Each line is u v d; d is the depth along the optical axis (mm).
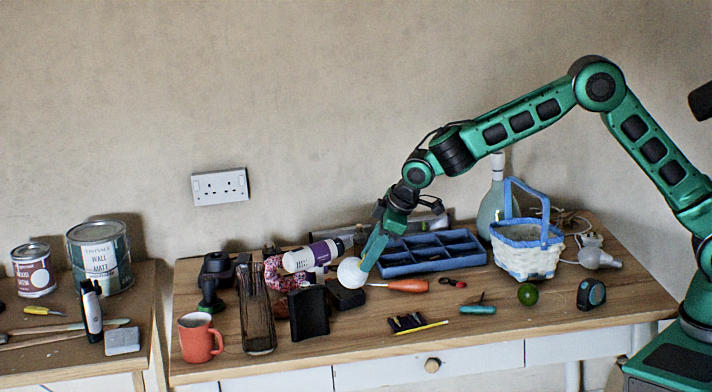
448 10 2868
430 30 2879
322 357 2398
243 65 2843
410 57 2896
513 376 3269
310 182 2976
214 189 2910
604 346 2549
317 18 2828
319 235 2941
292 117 2908
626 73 2994
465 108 2965
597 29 2941
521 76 2956
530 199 3082
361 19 2844
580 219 3018
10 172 2854
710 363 2180
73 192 2895
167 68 2818
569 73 2186
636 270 2683
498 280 2690
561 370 3285
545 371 3279
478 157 2184
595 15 2927
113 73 2804
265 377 2455
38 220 2908
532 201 3085
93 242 2703
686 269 3227
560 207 3103
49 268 2792
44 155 2851
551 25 2919
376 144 2965
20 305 2749
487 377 3258
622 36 2957
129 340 2485
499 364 2525
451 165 2187
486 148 2177
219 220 2977
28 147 2838
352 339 2459
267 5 2799
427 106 2948
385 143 2968
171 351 2473
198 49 2813
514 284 2662
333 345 2440
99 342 2522
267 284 2719
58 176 2875
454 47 2903
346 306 2591
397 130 2960
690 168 2169
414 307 2587
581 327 2461
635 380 2191
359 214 3027
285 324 2556
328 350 2419
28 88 2787
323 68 2874
